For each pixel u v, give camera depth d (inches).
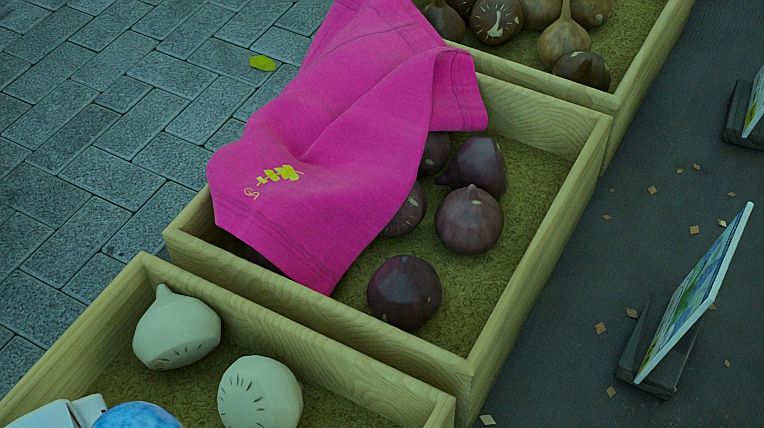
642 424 22.08
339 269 22.98
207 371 21.79
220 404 20.03
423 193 24.07
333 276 22.86
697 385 22.80
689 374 23.03
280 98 25.41
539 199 25.52
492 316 20.47
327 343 20.01
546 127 26.30
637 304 24.58
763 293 24.75
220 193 22.68
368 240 23.31
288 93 25.56
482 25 29.37
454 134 27.49
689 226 26.49
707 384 22.82
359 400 21.00
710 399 22.52
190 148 72.05
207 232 23.97
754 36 32.75
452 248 23.57
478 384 20.46
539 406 22.48
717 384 22.81
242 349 22.32
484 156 24.14
